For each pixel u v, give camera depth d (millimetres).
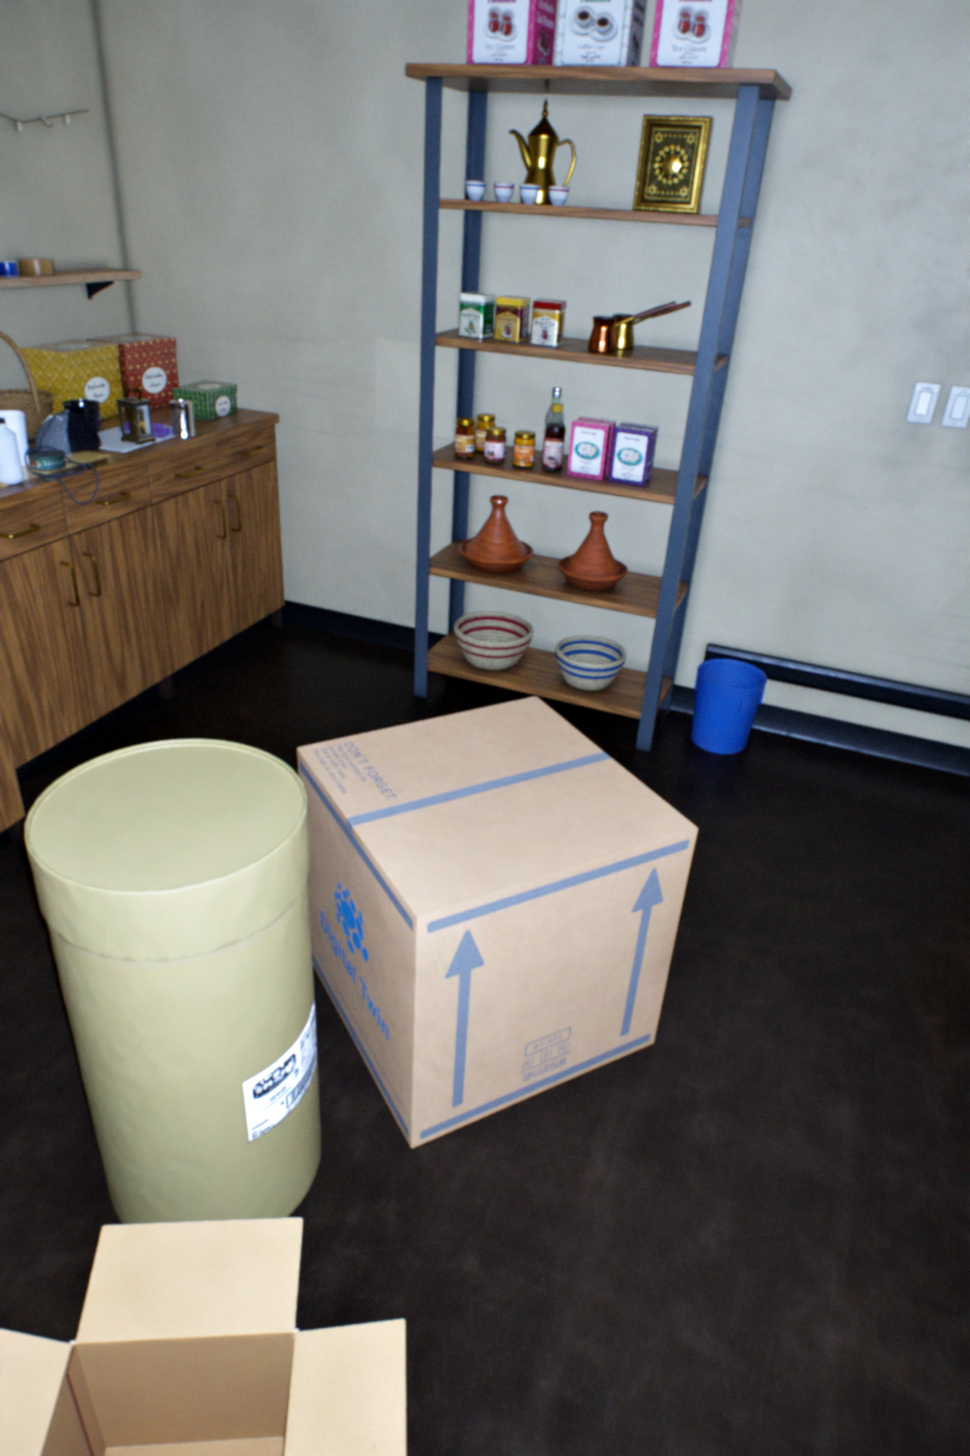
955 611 3069
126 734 3219
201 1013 1394
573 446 2995
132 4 3194
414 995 1678
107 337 3476
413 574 3776
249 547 3677
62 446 2909
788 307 2862
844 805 3074
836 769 3272
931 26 2453
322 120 3130
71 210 3348
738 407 3041
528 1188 1823
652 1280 1680
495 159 2985
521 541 3431
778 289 2850
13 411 2772
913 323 2759
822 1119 2000
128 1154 1559
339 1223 1741
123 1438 1398
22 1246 1672
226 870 1327
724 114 2706
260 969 1424
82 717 3025
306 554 3927
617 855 1772
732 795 3090
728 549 3257
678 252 2907
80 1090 1963
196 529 3346
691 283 2932
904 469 2940
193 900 1286
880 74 2535
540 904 1728
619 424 3207
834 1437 1480
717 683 3413
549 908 1747
